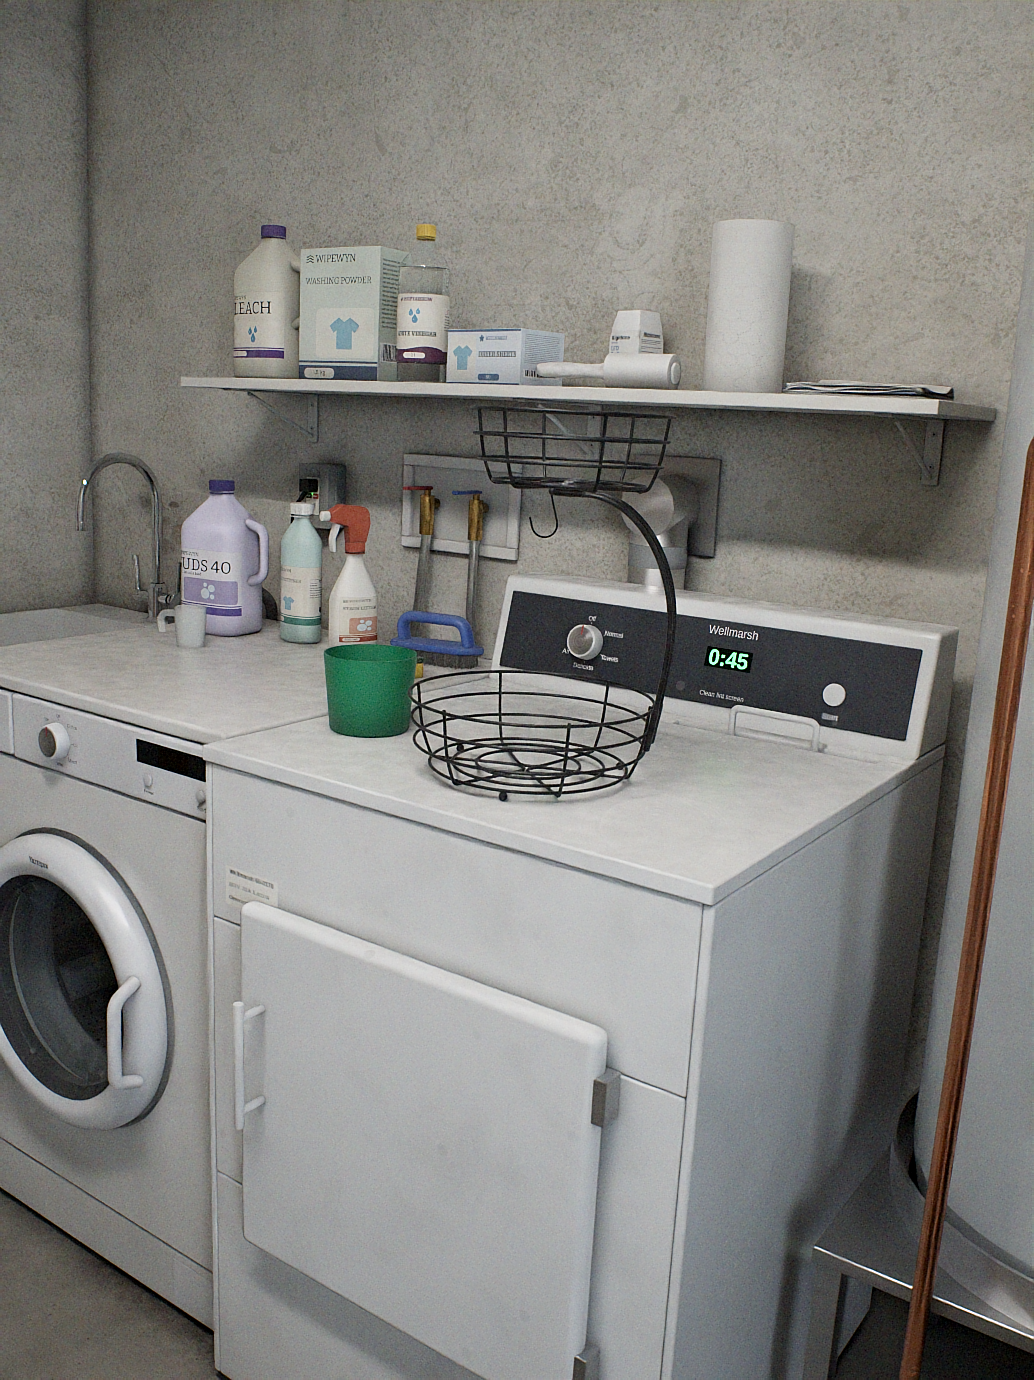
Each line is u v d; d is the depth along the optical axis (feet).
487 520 7.182
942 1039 4.567
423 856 4.325
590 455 6.698
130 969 5.490
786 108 5.822
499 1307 4.285
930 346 5.607
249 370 7.252
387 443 7.549
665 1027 3.843
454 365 6.398
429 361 6.516
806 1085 4.678
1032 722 4.029
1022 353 4.127
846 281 5.784
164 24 8.140
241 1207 5.237
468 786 4.526
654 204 6.293
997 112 5.288
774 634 5.569
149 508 8.932
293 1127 4.782
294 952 4.625
